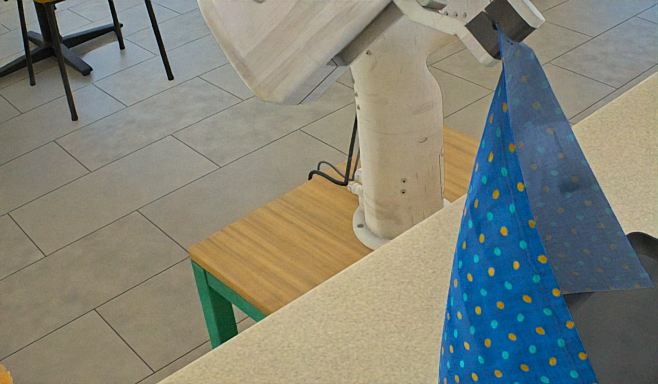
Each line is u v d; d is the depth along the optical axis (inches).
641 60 114.05
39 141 109.56
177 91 117.60
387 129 35.25
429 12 13.33
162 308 79.55
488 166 13.62
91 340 76.49
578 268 16.83
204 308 42.09
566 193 15.44
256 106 111.58
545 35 122.90
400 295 24.88
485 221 13.93
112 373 72.71
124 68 126.11
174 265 84.92
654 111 32.45
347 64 15.00
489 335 14.51
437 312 24.13
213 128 107.70
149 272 84.30
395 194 37.09
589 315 23.15
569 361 13.53
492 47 12.99
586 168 14.90
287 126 106.37
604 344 22.14
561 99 106.35
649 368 21.21
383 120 35.07
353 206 41.79
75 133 110.34
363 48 14.84
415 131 35.28
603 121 32.11
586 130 31.65
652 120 31.89
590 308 23.38
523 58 13.53
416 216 37.77
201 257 39.44
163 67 124.86
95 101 117.72
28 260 87.64
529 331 13.87
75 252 88.15
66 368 73.57
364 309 24.52
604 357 21.75
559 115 14.32
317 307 24.77
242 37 14.49
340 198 42.46
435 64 117.41
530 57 13.63
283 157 100.28
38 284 84.06
